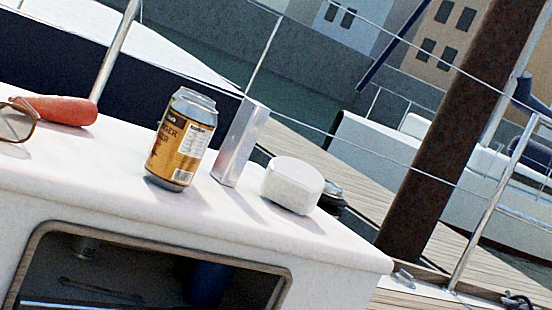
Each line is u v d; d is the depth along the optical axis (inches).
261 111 47.96
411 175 253.73
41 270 46.27
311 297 47.33
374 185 398.77
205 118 40.59
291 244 44.04
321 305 48.13
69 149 39.95
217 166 49.20
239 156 48.33
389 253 253.20
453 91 249.52
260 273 57.37
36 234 34.88
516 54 245.99
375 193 373.17
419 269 96.56
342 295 48.91
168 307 49.87
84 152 40.76
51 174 34.59
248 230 41.91
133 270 53.19
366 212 310.57
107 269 51.22
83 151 40.85
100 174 38.19
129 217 37.35
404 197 253.16
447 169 248.94
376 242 257.62
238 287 58.67
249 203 46.94
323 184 49.94
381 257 49.48
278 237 43.36
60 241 52.05
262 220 44.35
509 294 105.00
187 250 40.17
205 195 43.88
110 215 37.11
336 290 48.40
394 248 252.81
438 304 89.54
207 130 40.82
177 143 40.46
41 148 37.74
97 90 69.29
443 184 249.85
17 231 34.62
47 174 34.40
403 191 254.52
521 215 98.77
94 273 49.59
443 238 335.86
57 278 46.26
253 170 57.80
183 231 39.95
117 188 37.24
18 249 34.98
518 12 241.78
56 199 34.71
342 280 48.37
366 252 48.69
